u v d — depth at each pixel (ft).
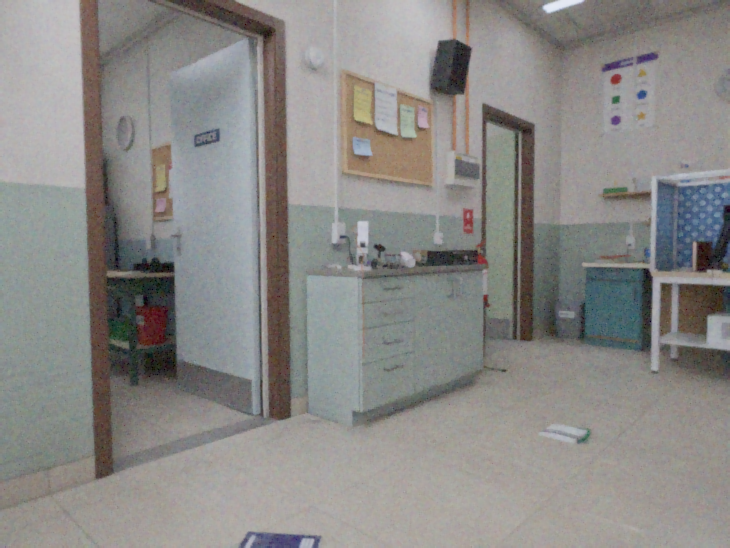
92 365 6.454
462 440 7.794
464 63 11.537
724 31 14.168
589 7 14.420
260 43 8.583
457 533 5.256
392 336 8.735
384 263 10.686
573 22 15.296
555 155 17.090
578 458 7.101
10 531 5.350
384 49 10.489
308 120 9.031
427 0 11.534
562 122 17.333
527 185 15.781
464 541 5.112
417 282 9.221
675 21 14.957
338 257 9.681
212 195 9.548
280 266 8.615
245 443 7.732
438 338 9.772
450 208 12.476
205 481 6.473
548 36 16.132
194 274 10.083
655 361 11.814
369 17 10.126
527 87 15.394
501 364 12.845
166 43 12.833
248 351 9.012
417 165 11.360
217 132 9.335
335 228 9.459
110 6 12.132
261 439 7.890
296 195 8.878
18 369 5.894
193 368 10.253
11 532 5.337
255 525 5.434
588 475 6.571
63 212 6.192
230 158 9.121
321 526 5.406
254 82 8.762
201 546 5.057
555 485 6.301
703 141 14.609
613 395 10.100
